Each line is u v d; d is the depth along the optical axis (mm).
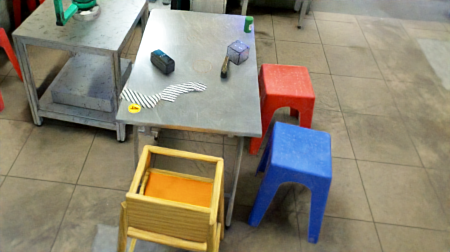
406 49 3362
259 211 1963
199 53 2011
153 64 1913
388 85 2971
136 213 1321
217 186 1439
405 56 3279
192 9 3545
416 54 3308
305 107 2200
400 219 2091
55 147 2388
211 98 1747
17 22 3325
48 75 2919
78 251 1894
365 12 3843
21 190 2146
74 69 2596
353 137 2541
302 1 3412
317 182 1775
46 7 2342
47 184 2181
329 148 1875
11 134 2457
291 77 2293
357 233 2019
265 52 3251
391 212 2122
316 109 2735
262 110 2232
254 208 1970
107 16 2287
